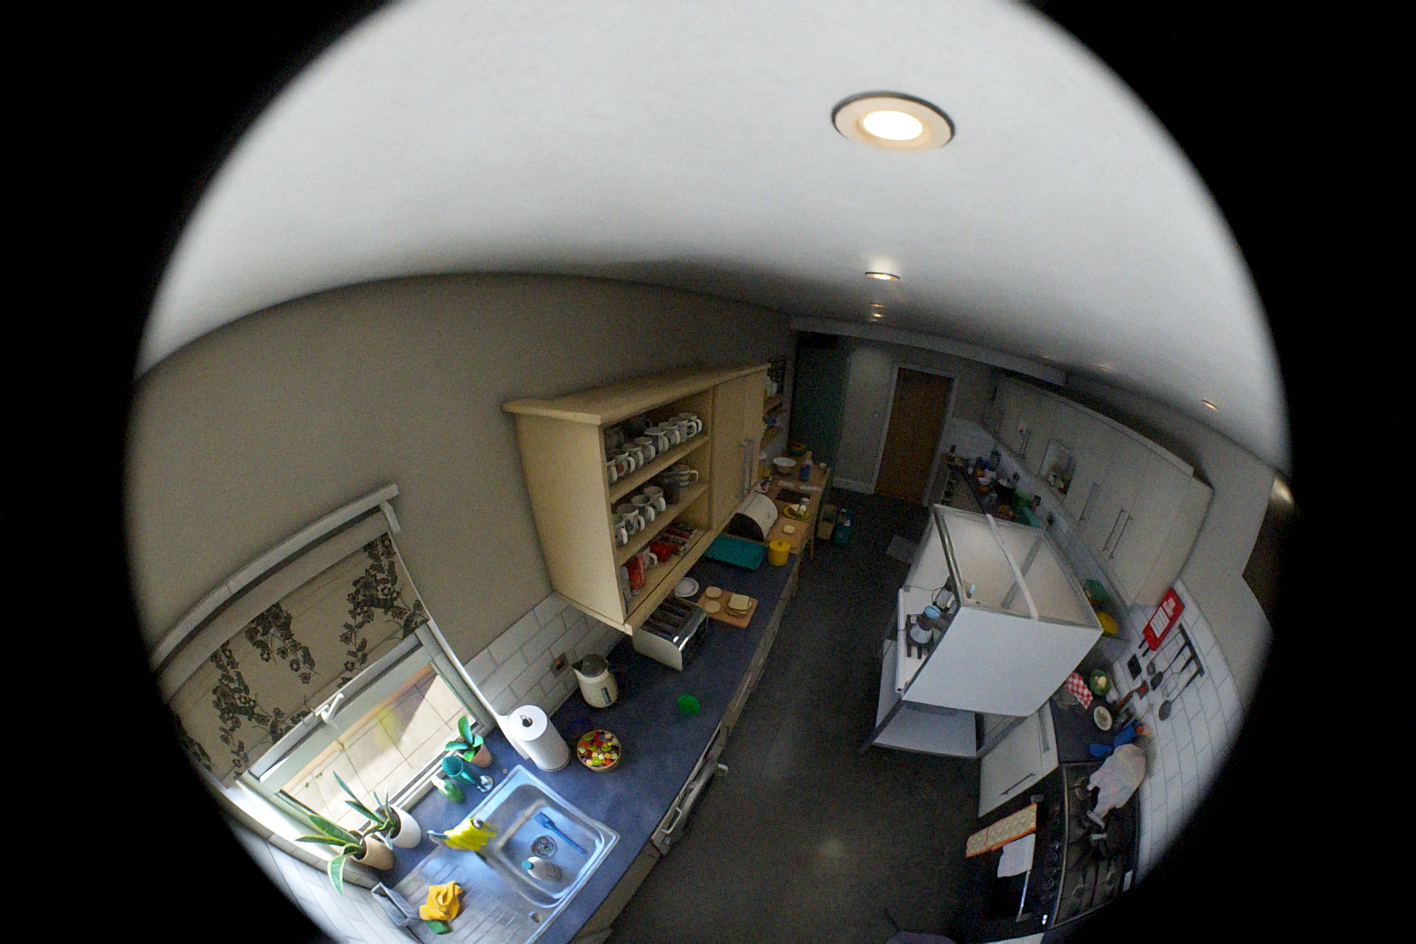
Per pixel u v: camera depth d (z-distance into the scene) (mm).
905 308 1279
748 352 2388
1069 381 2078
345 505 471
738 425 1504
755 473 1923
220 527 191
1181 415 666
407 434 593
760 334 2543
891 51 59
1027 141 80
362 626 500
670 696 1345
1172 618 572
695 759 1085
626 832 799
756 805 1506
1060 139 56
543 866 614
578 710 1239
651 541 1400
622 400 800
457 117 100
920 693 1345
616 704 1266
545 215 356
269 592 275
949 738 1546
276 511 323
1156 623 692
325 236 158
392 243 278
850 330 3019
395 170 126
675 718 1248
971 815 1144
